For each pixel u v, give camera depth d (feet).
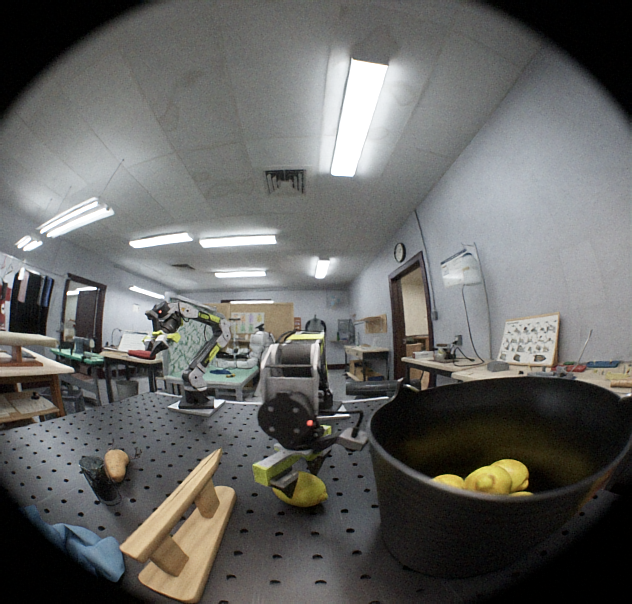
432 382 6.155
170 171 4.674
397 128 3.686
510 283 3.476
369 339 14.452
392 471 0.372
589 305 1.504
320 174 5.771
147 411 1.831
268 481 0.608
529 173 2.225
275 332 12.272
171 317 2.174
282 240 10.653
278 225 9.055
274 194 6.565
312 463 0.953
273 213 8.004
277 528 0.536
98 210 3.269
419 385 7.219
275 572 0.223
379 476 0.449
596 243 1.224
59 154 1.791
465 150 3.845
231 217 8.034
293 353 0.944
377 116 3.379
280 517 0.629
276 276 17.366
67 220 3.036
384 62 1.762
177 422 1.739
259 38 1.160
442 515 0.210
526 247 2.897
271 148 4.535
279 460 0.709
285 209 7.780
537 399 0.637
